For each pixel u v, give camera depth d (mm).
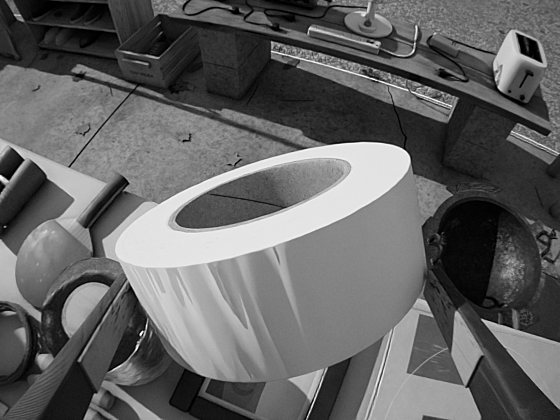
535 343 421
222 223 153
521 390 60
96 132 1631
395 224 90
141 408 404
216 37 1450
